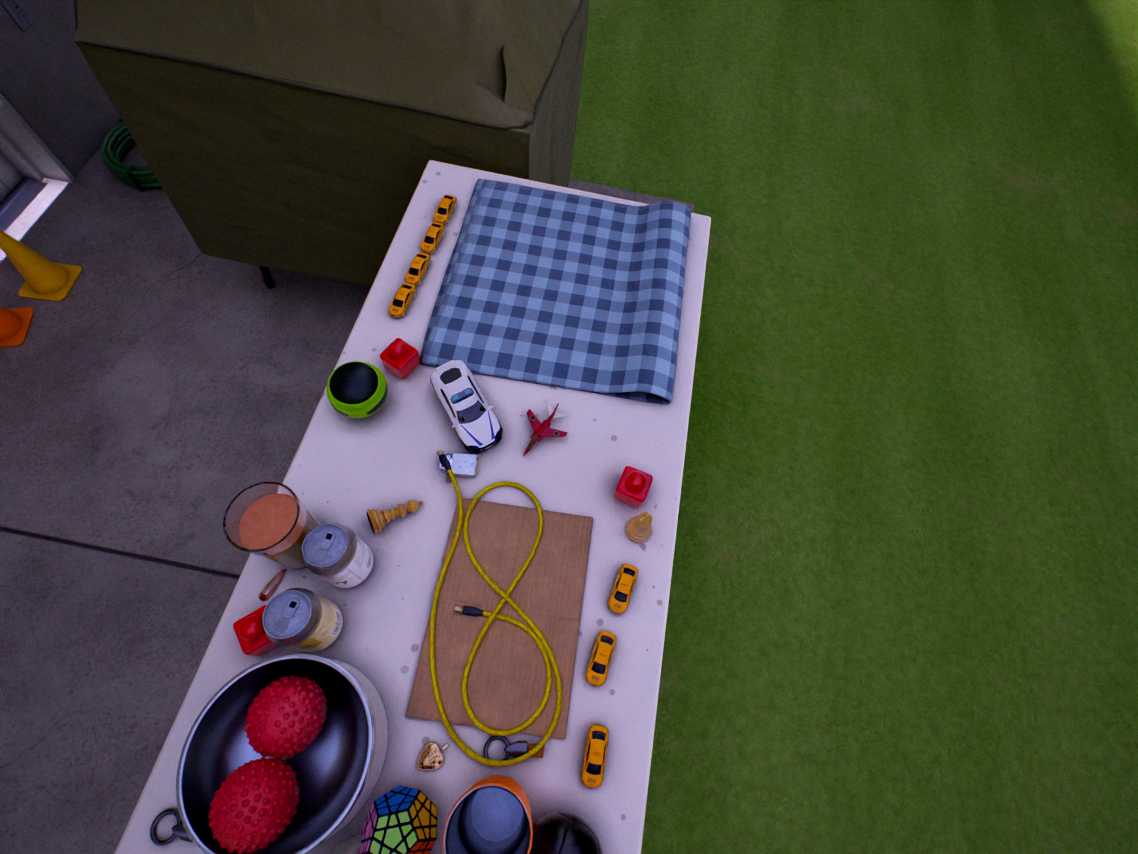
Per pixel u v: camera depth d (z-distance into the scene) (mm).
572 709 777
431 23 1138
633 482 869
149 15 1164
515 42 1191
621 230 1165
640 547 885
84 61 2008
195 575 1494
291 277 1940
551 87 1344
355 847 663
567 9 1427
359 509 872
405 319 1033
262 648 752
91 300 1831
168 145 1363
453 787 725
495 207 1162
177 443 1647
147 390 1712
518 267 1101
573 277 1102
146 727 1337
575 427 966
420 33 1145
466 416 910
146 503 1564
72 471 1585
